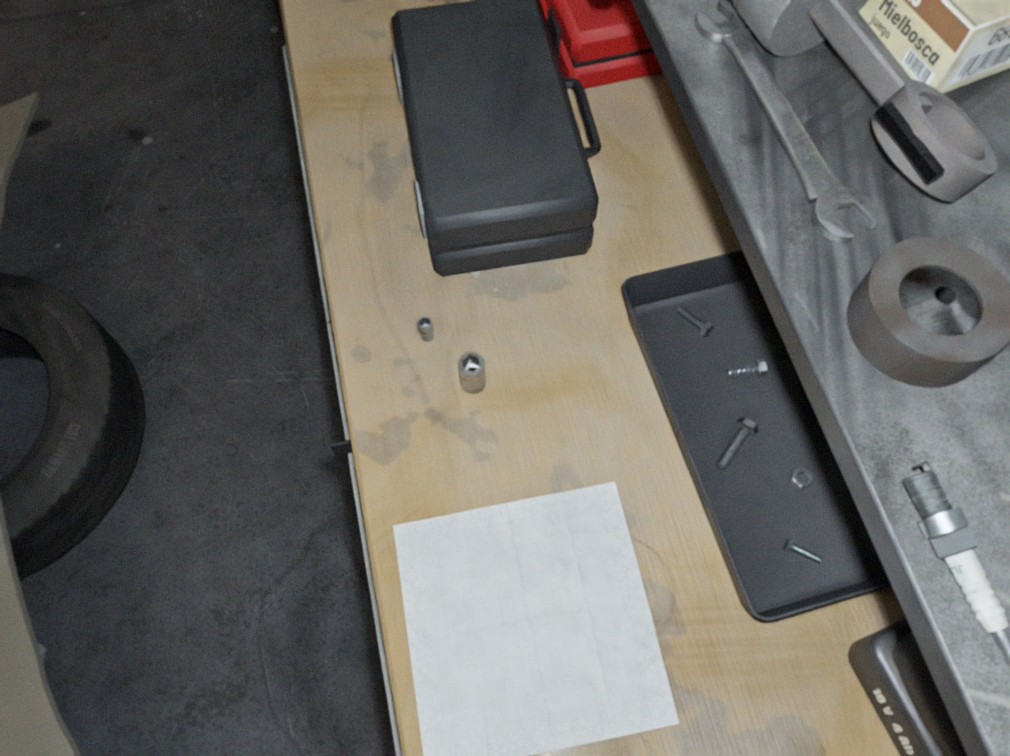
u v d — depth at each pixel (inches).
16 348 66.81
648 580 24.19
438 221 26.09
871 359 15.43
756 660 23.17
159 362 67.24
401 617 23.72
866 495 14.55
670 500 25.29
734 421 26.32
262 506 61.72
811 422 26.30
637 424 26.44
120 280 70.84
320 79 33.31
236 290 70.37
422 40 29.62
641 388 27.02
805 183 17.24
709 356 27.38
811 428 26.21
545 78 28.77
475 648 23.24
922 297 14.89
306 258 71.86
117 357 61.61
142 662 56.69
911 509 14.23
